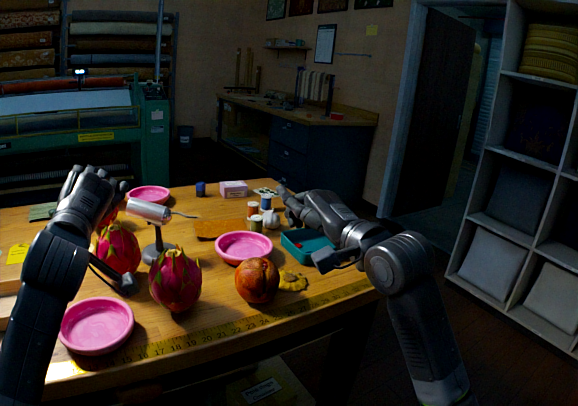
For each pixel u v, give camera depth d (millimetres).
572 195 1717
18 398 242
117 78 2970
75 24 3475
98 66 4009
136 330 475
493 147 1845
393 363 1560
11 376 245
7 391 237
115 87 2881
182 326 503
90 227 404
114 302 488
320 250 388
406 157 3108
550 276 1727
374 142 3221
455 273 2236
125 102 2831
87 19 3559
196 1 4413
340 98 3540
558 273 1689
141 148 2713
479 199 2068
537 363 1529
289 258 739
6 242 613
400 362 1568
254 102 3589
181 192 1020
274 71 4590
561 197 1699
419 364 388
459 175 5286
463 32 2956
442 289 2212
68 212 381
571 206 1691
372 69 3100
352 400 1336
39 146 2204
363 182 3330
